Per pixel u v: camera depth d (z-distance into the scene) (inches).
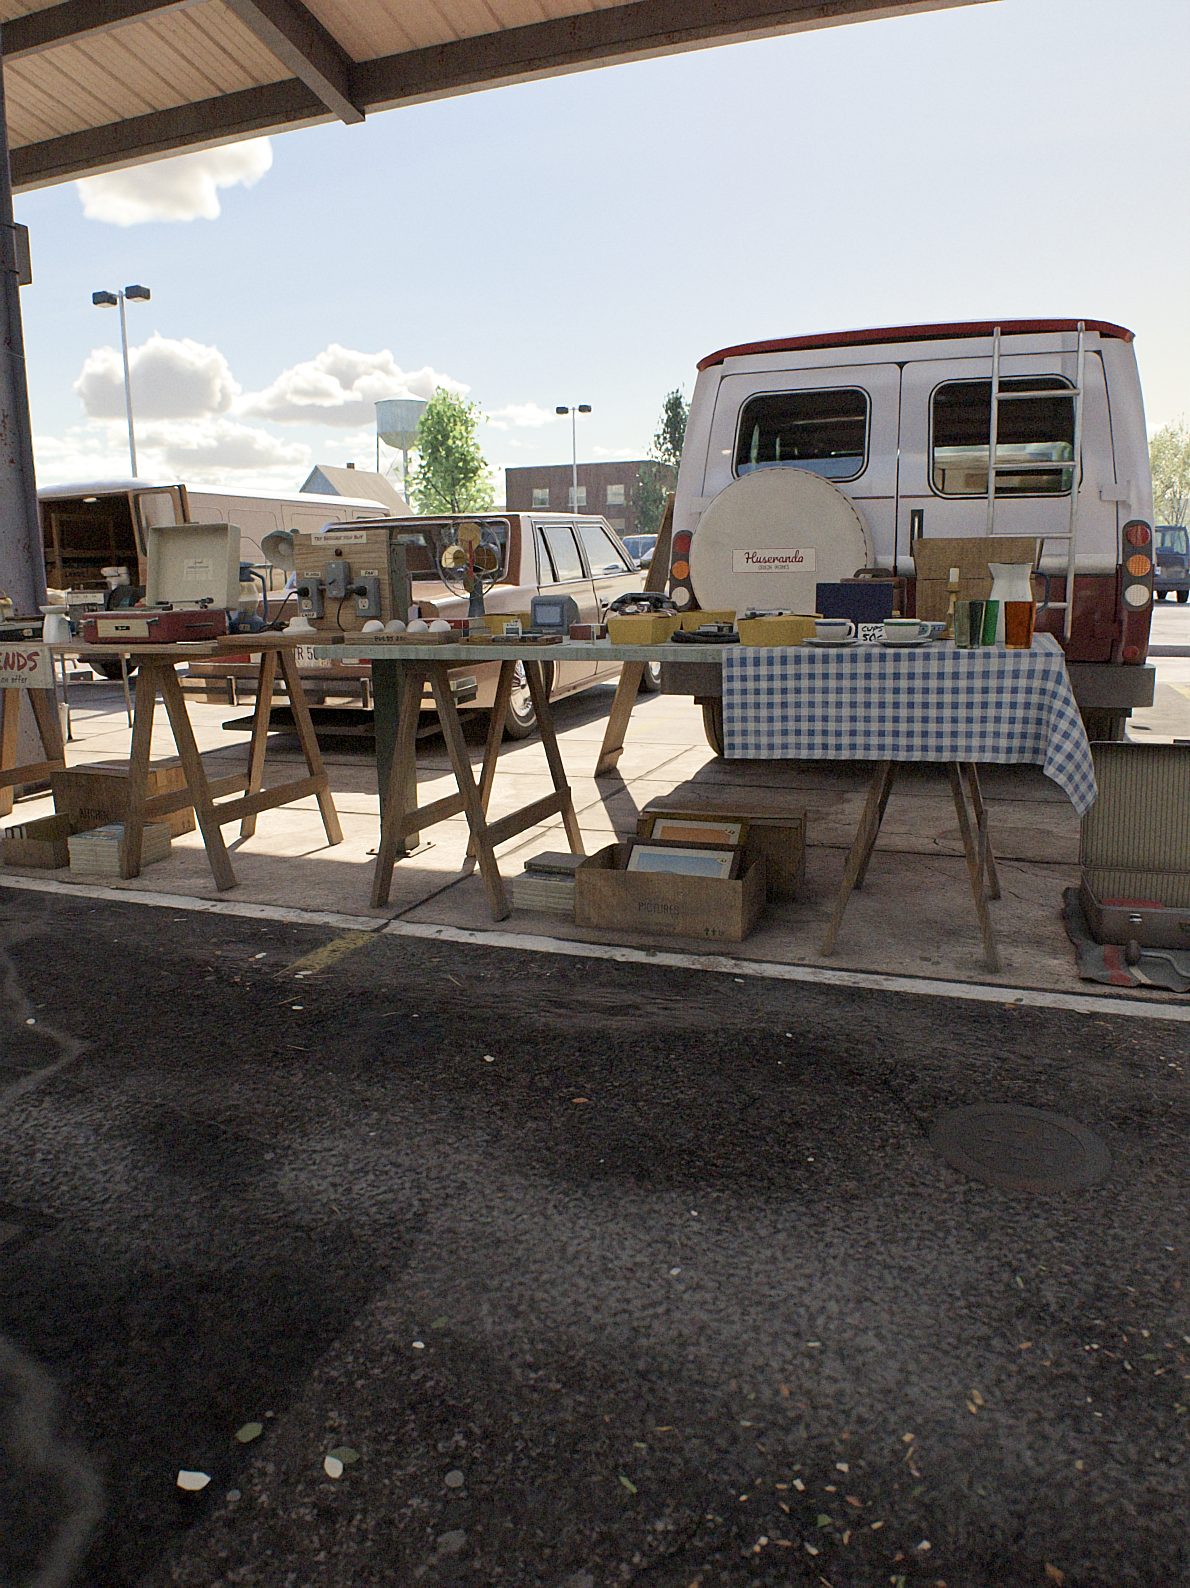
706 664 180.13
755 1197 64.18
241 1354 51.30
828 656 96.44
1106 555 158.78
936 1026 87.80
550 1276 57.16
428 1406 47.93
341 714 239.53
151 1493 42.96
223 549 138.15
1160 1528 40.17
